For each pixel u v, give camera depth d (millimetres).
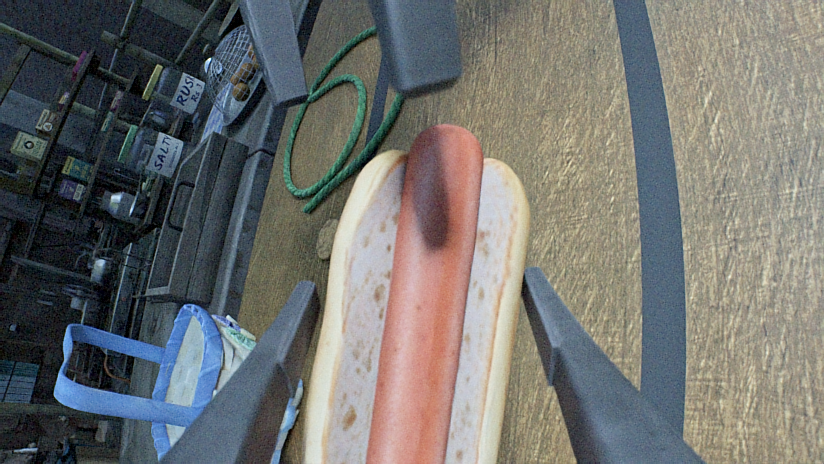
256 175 726
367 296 104
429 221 95
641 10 274
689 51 240
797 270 168
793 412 153
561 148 295
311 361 435
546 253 279
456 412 103
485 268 104
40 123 1956
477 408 96
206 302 686
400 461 87
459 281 96
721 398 177
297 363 92
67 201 2133
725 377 179
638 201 243
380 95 498
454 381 97
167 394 465
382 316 110
